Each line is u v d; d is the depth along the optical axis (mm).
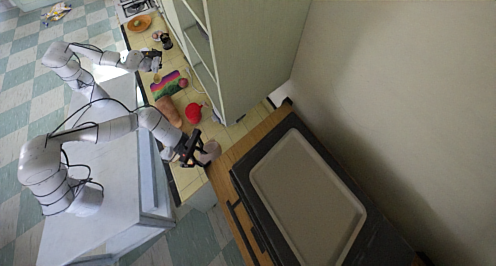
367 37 493
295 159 614
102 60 926
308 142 637
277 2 485
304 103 873
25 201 1604
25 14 3294
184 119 1221
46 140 612
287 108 932
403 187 581
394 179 599
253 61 582
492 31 309
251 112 1246
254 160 616
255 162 612
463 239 485
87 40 2856
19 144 1902
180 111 1256
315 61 698
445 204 489
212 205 1474
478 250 463
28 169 559
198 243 1427
